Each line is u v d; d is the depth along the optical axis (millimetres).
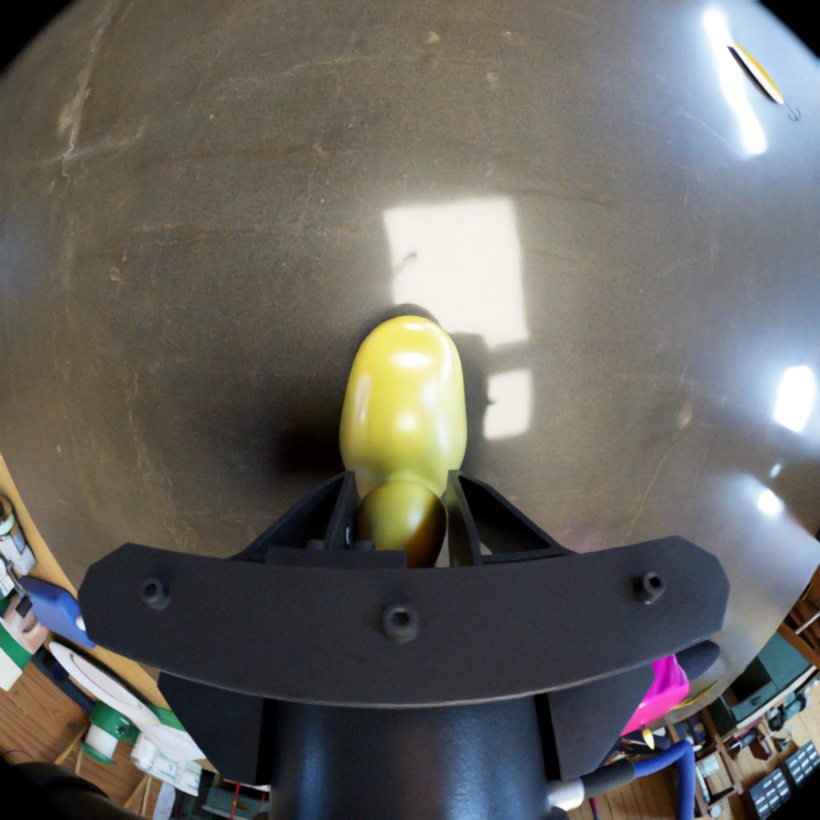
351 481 111
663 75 93
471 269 135
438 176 122
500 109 110
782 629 589
